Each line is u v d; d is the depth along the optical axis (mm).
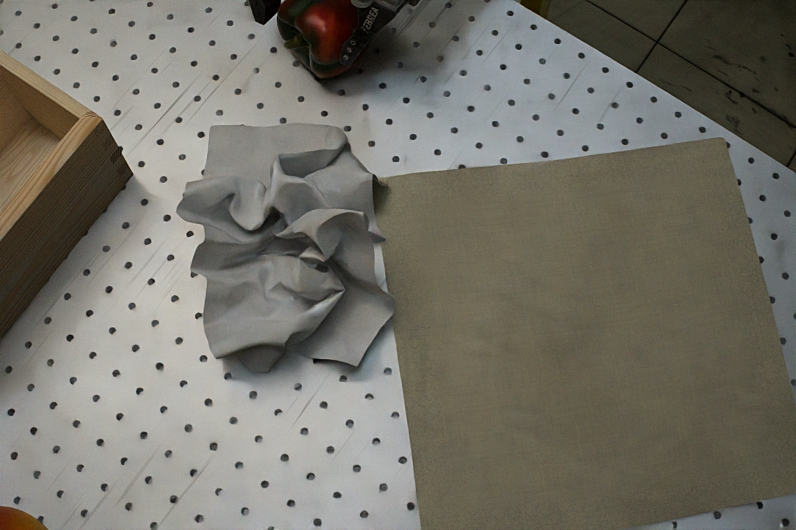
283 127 882
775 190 876
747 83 1751
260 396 817
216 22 929
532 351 828
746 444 803
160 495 791
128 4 936
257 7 860
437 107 900
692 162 883
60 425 808
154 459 800
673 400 815
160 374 822
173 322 836
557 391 818
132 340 831
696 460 799
